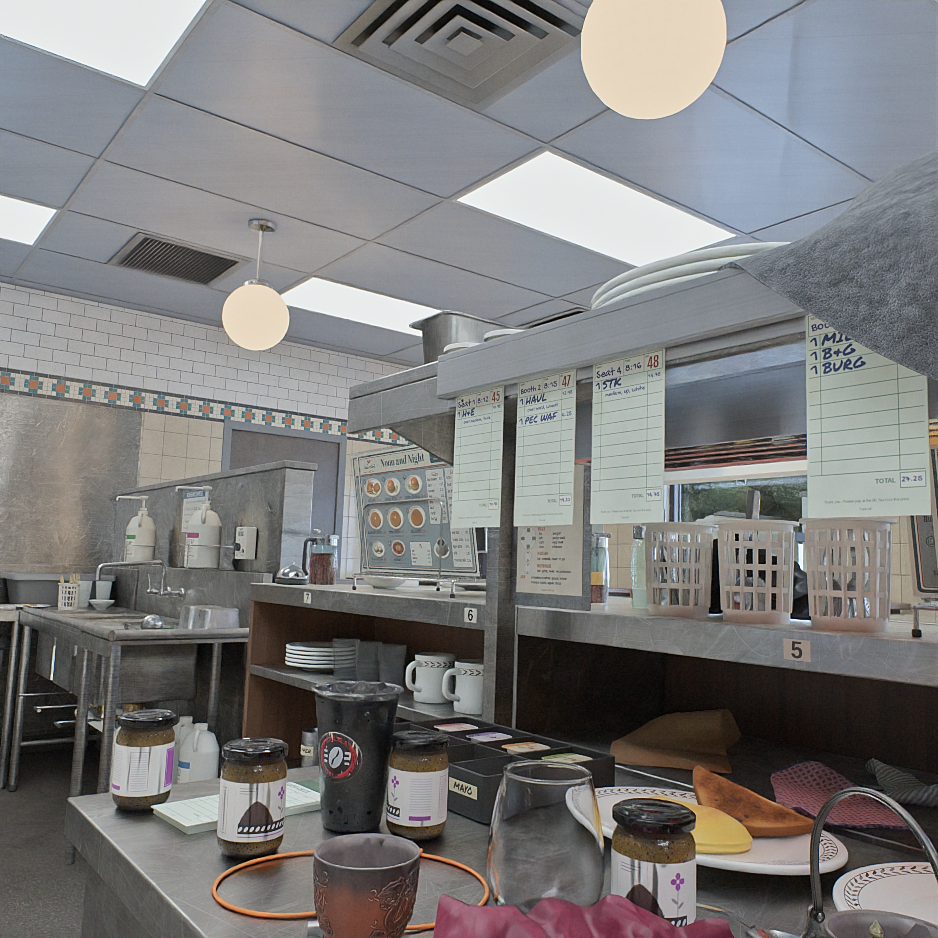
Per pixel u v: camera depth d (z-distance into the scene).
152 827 0.841
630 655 1.536
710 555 1.222
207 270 4.597
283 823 0.784
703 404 0.813
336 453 6.217
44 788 4.124
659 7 1.631
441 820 0.833
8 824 3.561
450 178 3.421
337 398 6.243
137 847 0.781
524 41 2.488
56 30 2.543
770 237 3.904
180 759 3.138
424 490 1.711
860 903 0.656
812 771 1.089
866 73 2.618
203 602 3.726
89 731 5.033
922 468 0.554
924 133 2.956
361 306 5.166
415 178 3.432
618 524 5.634
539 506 0.846
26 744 4.099
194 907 0.651
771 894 0.719
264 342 3.831
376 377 6.467
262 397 5.878
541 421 0.857
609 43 1.686
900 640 0.887
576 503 1.208
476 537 1.657
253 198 3.673
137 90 2.845
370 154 3.244
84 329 5.188
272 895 0.680
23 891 2.862
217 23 2.482
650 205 3.612
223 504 3.827
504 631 1.292
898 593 4.138
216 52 2.625
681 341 0.711
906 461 0.563
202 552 3.605
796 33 2.438
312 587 1.998
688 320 0.700
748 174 3.301
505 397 0.913
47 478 4.999
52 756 4.780
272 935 0.607
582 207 3.654
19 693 4.093
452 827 0.874
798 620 1.208
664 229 3.858
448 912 0.529
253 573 3.333
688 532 1.291
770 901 0.703
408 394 1.068
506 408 1.212
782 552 1.104
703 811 0.811
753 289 0.653
